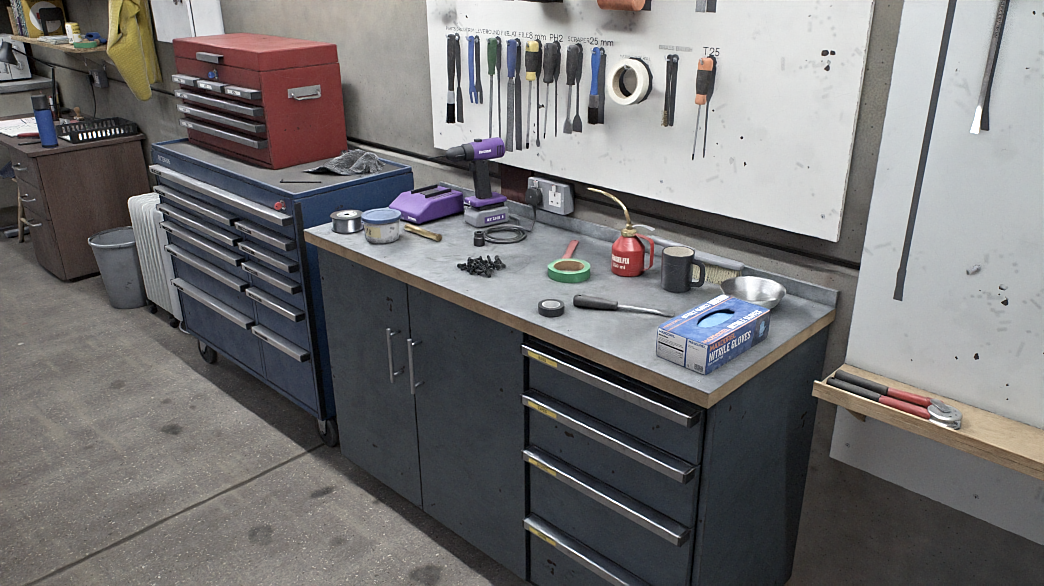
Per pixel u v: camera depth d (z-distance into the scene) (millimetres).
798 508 2114
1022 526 1710
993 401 1677
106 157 4393
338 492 2718
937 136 1605
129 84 4049
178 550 2462
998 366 1650
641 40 2022
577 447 1898
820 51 1718
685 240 2149
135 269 4048
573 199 2382
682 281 1962
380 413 2501
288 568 2386
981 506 1759
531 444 2020
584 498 1934
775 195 1888
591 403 1820
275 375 2993
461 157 2347
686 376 1594
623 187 2197
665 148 2065
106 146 4378
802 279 1942
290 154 2859
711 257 2029
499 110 2445
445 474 2339
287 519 2591
